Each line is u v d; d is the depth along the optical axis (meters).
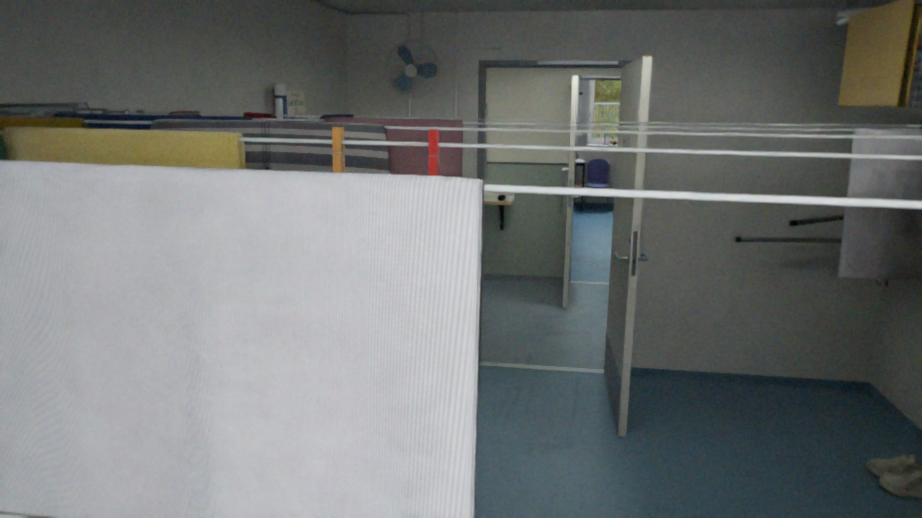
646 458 3.637
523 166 6.974
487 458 3.622
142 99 2.365
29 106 1.862
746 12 4.144
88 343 0.454
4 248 0.456
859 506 3.220
